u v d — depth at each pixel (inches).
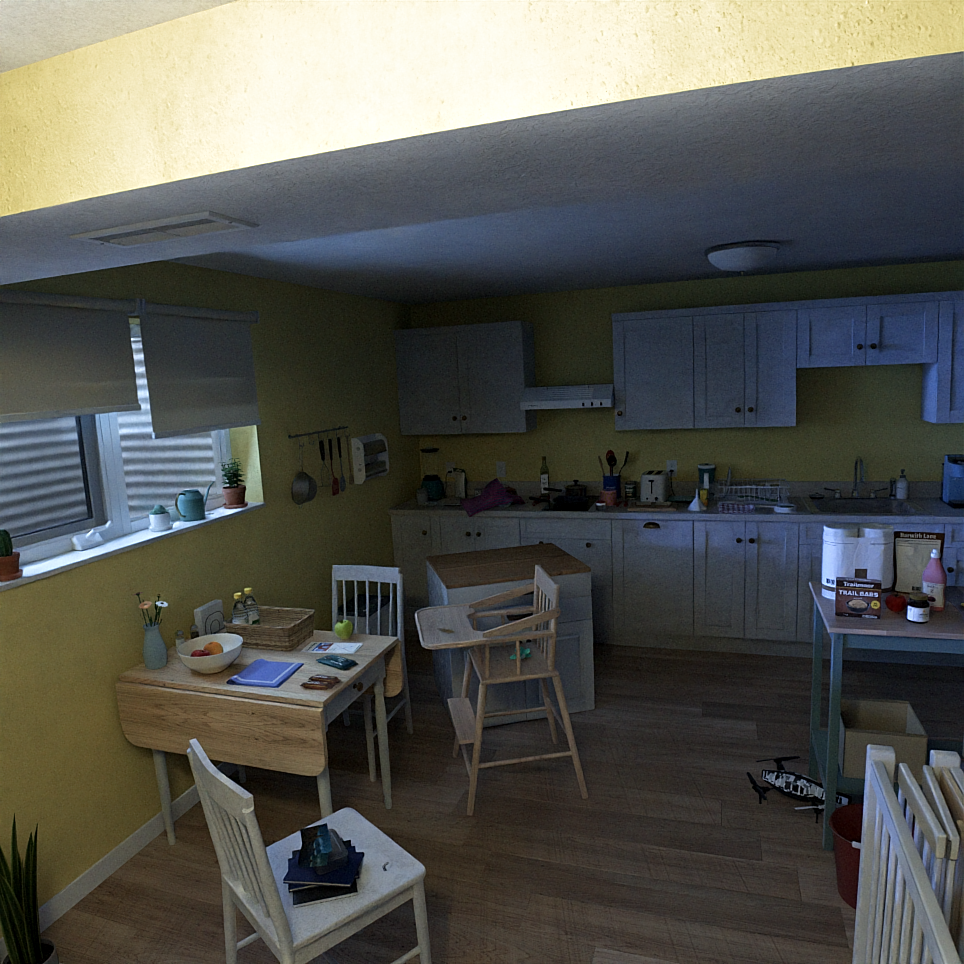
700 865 98.71
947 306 152.33
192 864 104.21
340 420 168.50
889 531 101.65
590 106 33.12
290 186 44.01
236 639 107.58
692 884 95.13
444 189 46.89
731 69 30.86
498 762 114.23
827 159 43.44
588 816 111.63
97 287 101.39
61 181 43.92
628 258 139.34
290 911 70.20
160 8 38.20
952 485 159.16
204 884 99.76
